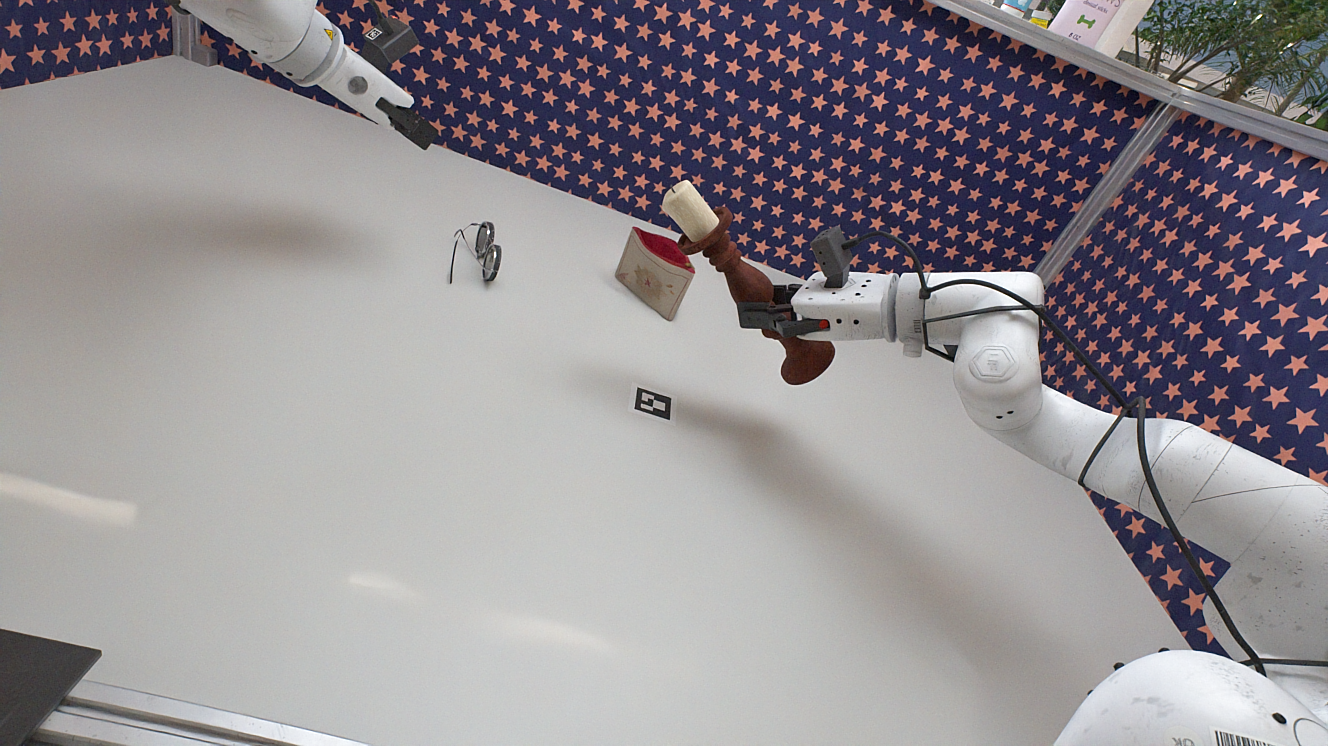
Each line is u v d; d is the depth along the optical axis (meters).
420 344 0.813
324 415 0.673
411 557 0.581
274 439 0.629
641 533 0.694
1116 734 0.278
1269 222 0.952
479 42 1.210
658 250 1.086
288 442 0.632
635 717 0.536
